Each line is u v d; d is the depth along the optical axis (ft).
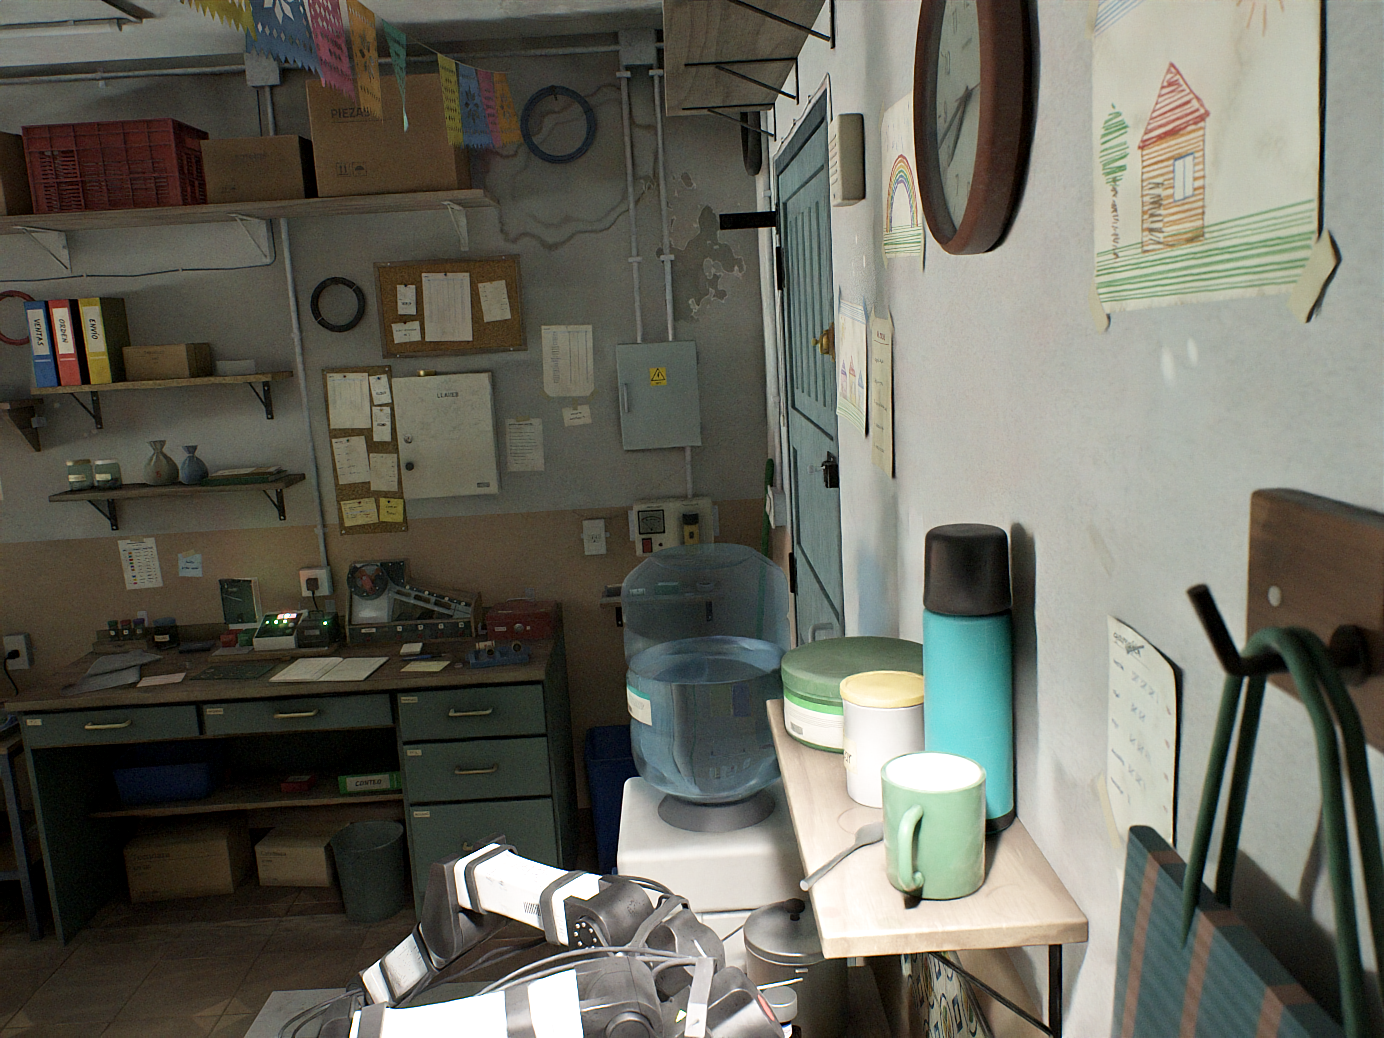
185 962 10.867
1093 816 2.755
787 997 4.343
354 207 11.059
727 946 5.877
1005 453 3.319
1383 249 1.507
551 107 11.602
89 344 11.282
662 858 5.787
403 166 10.740
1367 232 1.540
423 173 10.759
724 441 12.257
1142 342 2.302
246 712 10.802
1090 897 2.811
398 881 11.488
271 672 11.141
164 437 12.133
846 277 6.114
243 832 12.612
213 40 10.910
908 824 2.816
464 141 9.555
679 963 3.202
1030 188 2.949
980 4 2.865
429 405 11.842
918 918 2.865
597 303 11.967
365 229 11.785
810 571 8.927
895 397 4.941
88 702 10.693
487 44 11.481
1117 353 2.435
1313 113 1.635
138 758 12.471
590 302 11.963
